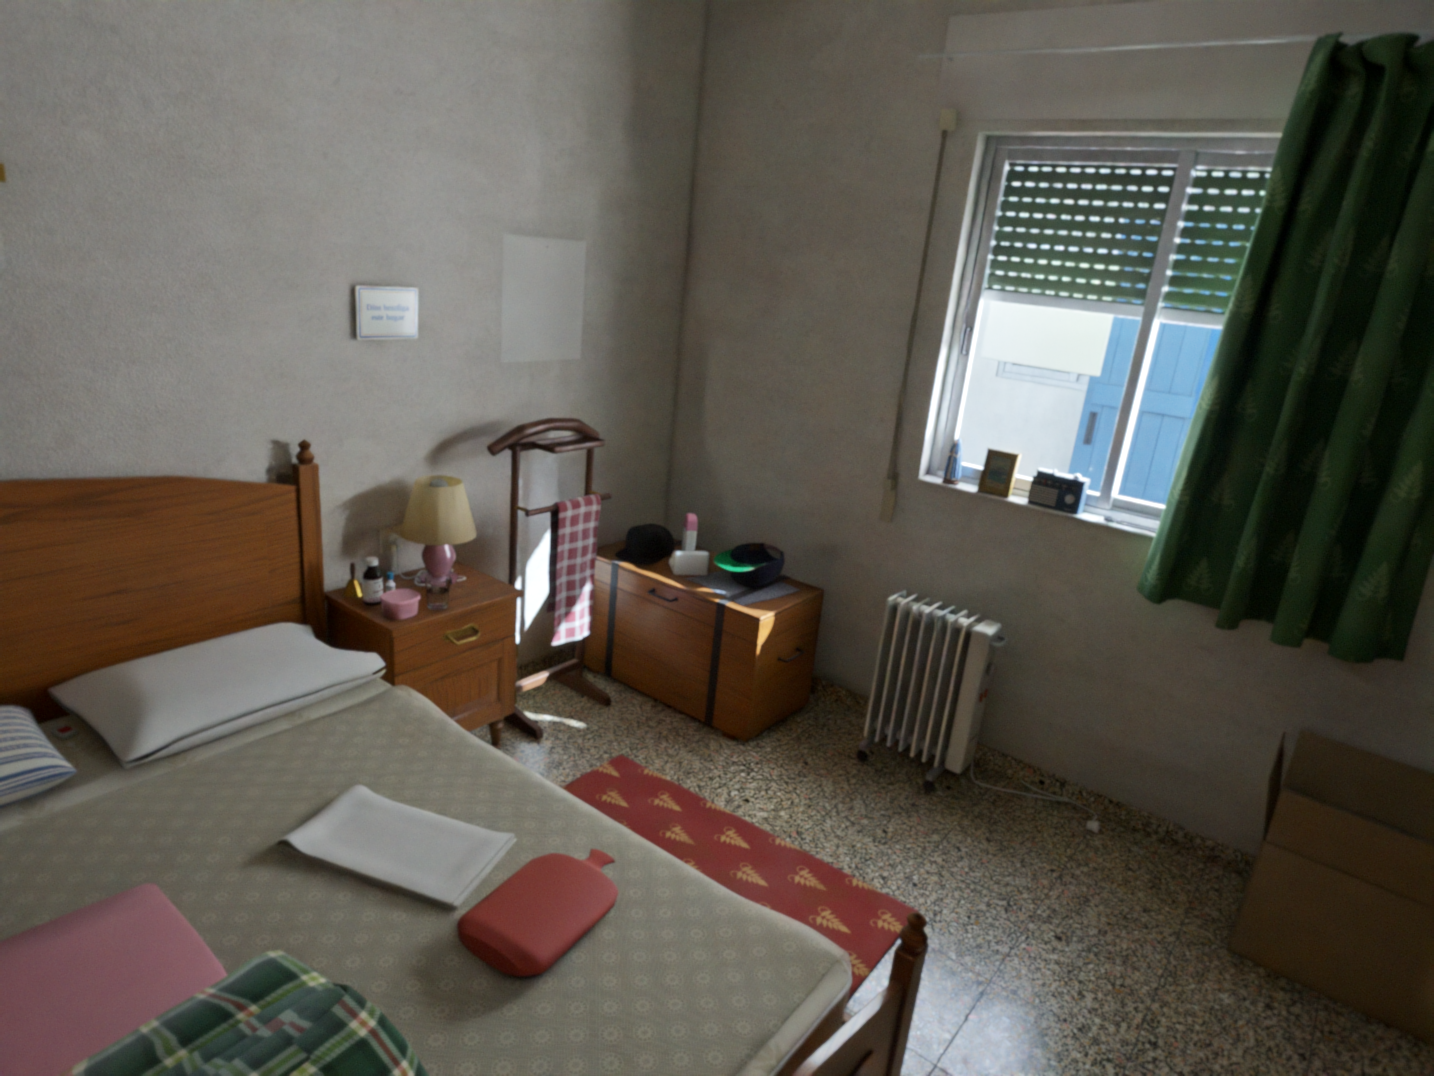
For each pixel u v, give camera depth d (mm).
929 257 2968
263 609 2491
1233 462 2476
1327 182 2188
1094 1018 2142
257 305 2316
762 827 2732
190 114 2082
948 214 2902
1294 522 2452
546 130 2883
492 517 3138
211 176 2151
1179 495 2510
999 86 2726
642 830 2655
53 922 1473
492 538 3163
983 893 2537
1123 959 2340
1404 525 2192
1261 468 2448
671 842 2614
